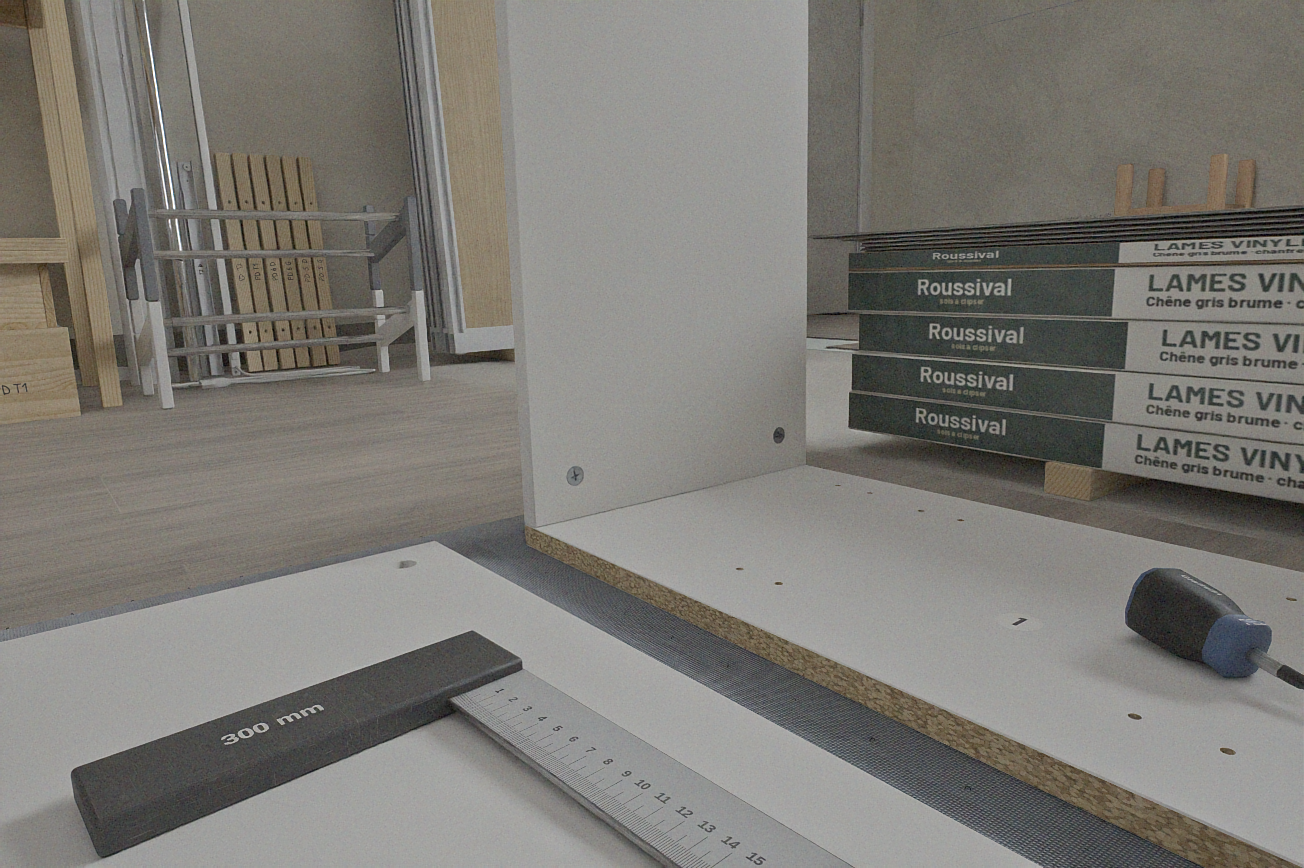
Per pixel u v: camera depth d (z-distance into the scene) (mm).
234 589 497
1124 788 289
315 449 1001
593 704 354
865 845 264
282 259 1880
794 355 739
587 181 589
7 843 276
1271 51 2339
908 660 385
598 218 598
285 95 1893
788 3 682
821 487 687
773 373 726
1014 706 343
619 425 633
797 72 698
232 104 1831
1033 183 2913
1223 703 341
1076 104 2766
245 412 1295
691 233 651
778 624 428
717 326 680
